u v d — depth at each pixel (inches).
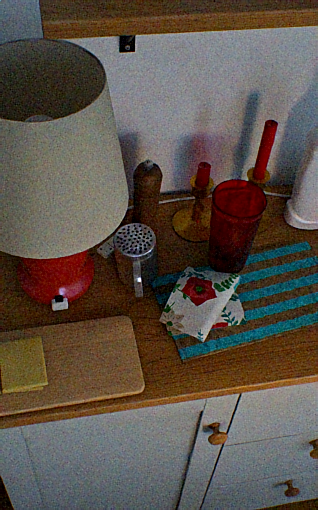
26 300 40.11
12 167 28.84
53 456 41.36
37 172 28.97
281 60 39.98
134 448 42.92
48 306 39.91
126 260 38.77
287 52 39.58
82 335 38.22
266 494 56.46
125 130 42.05
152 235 39.13
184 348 38.32
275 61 39.95
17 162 28.59
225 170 46.85
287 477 53.65
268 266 42.86
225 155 45.63
